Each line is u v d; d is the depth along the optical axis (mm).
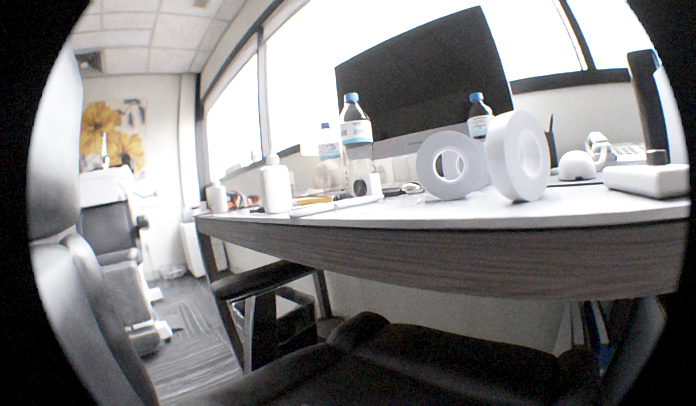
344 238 230
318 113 816
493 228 132
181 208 2457
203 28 1682
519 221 120
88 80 1306
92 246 969
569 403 116
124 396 67
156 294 1478
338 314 1203
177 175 2427
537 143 157
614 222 79
